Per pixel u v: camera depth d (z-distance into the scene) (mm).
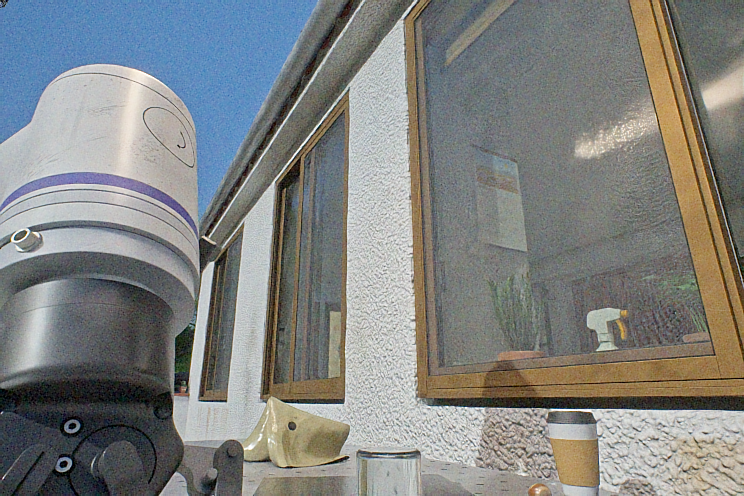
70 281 194
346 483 608
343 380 1667
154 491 183
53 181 215
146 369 189
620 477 735
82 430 181
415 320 1325
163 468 189
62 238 196
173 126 287
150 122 269
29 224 198
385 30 1809
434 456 1144
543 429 876
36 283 201
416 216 1410
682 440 665
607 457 758
